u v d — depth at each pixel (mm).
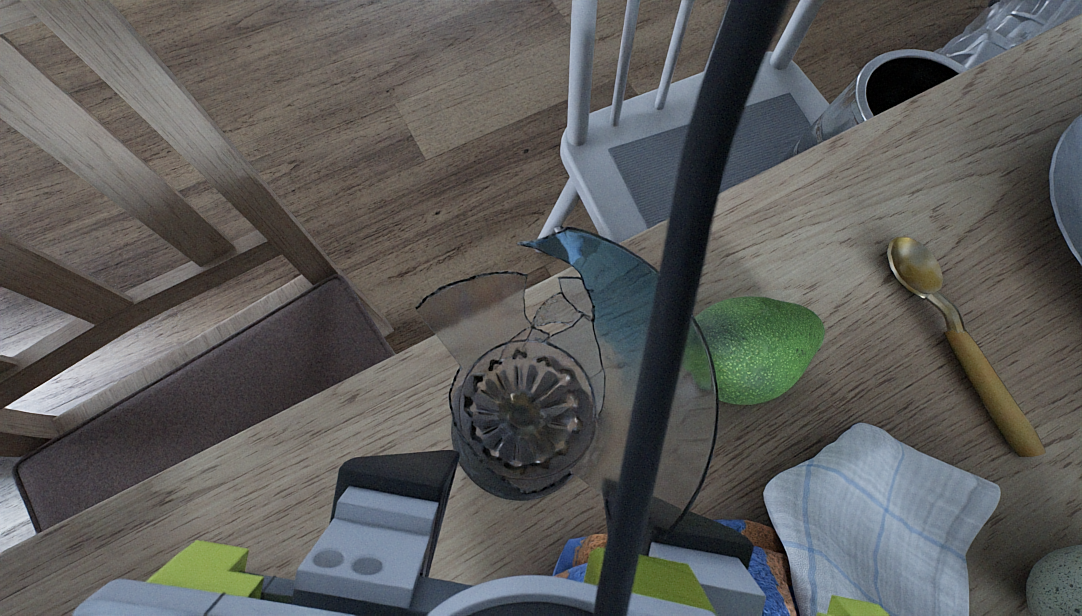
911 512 264
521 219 1159
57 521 532
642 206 660
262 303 635
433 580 106
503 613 85
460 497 270
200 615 86
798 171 341
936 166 345
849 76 1317
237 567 111
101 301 486
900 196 337
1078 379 302
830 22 1373
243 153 1192
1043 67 374
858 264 321
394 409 284
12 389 498
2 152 1171
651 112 711
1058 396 298
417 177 1185
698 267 55
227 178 448
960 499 262
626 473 64
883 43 1354
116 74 342
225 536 261
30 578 254
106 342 529
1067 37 383
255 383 578
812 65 1326
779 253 321
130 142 1191
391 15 1336
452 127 1232
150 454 551
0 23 303
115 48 331
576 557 251
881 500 257
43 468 547
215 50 1282
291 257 572
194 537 261
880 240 326
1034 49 379
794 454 283
